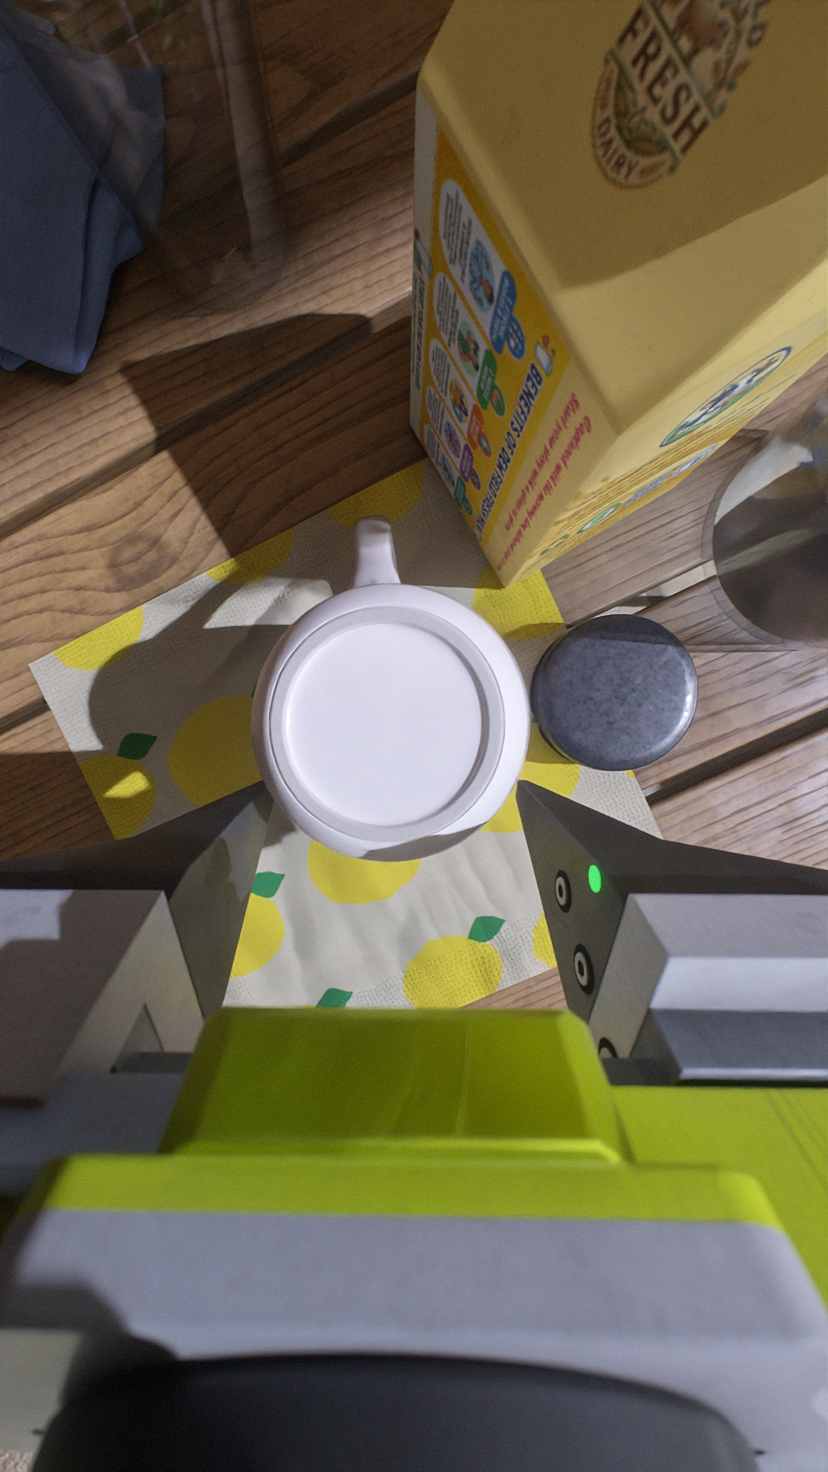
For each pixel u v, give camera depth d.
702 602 0.191
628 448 0.100
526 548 0.153
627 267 0.081
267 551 0.199
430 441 0.180
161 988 0.069
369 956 0.207
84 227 0.179
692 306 0.078
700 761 0.195
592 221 0.082
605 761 0.174
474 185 0.090
